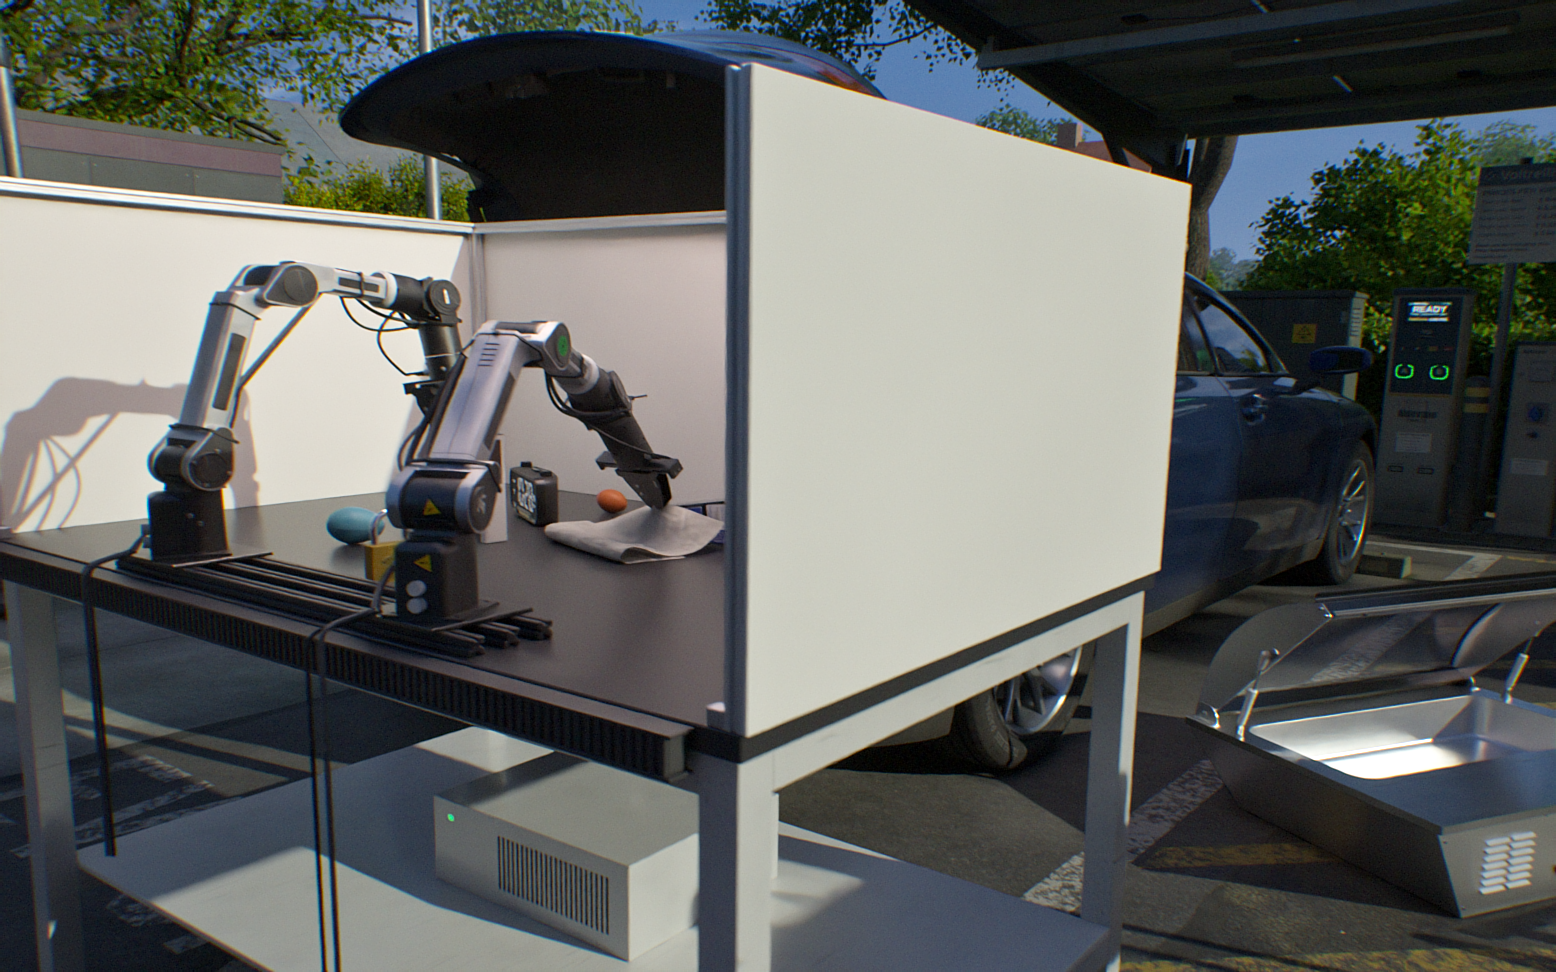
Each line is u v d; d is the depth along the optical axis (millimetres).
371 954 1661
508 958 1654
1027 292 1276
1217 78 6980
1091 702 3532
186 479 1537
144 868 1912
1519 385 6475
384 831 2055
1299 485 4483
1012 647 1394
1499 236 6854
